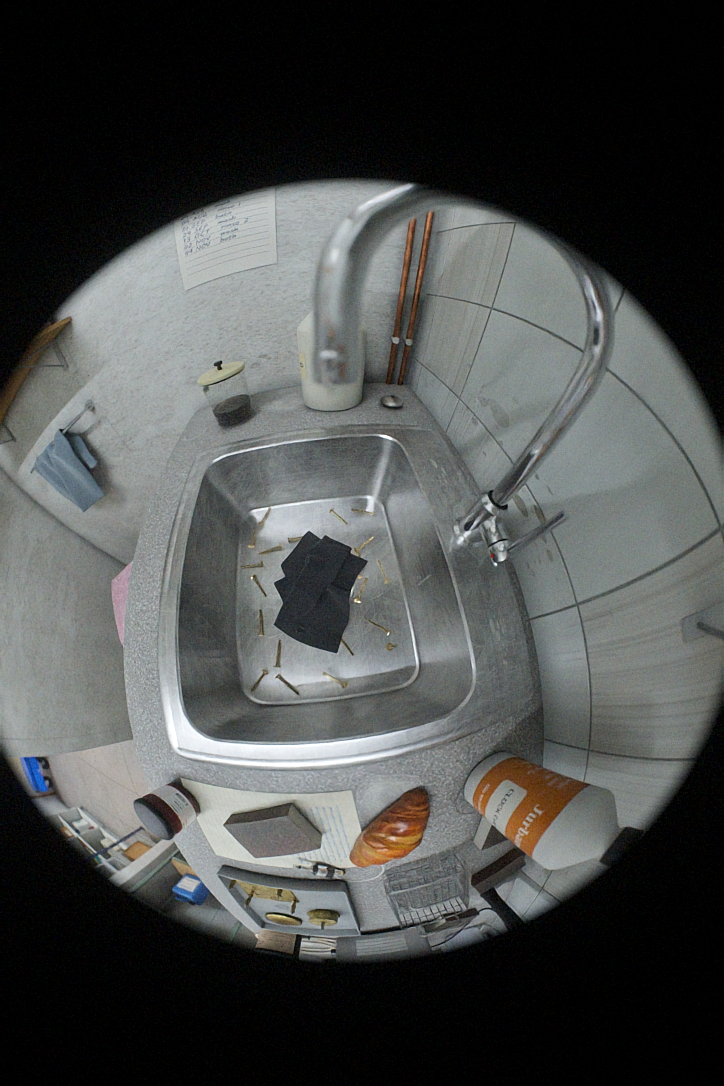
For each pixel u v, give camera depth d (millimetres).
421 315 280
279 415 396
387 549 476
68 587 539
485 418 268
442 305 205
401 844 111
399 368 442
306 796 168
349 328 59
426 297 224
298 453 385
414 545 380
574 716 147
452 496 323
